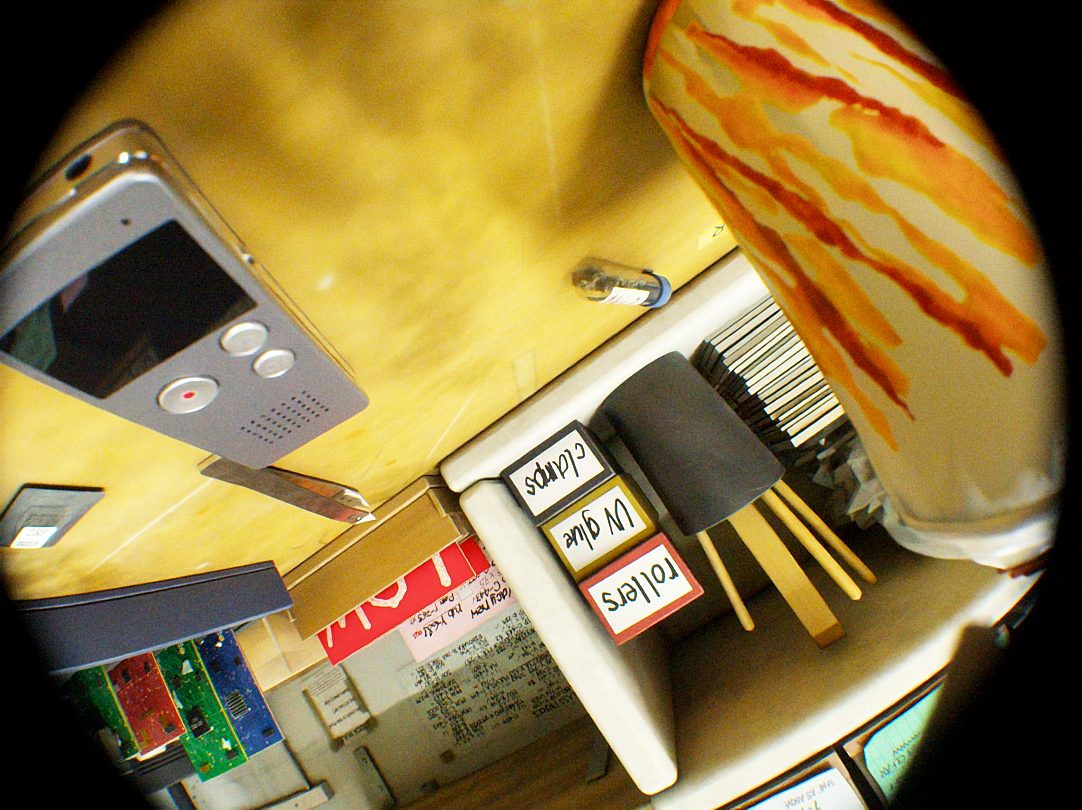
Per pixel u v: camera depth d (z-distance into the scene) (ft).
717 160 0.289
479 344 0.609
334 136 0.263
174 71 0.183
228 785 1.945
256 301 0.277
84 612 0.522
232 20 0.180
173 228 0.206
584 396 0.896
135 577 0.597
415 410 0.673
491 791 1.365
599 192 0.469
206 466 0.463
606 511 0.945
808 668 0.848
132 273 0.210
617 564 0.909
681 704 1.048
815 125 0.223
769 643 1.056
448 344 0.562
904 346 0.219
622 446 1.570
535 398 0.920
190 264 0.228
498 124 0.325
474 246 0.431
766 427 1.107
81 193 0.170
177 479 0.467
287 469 0.599
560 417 0.907
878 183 0.206
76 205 0.169
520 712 1.653
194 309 0.253
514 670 1.681
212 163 0.233
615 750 0.793
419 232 0.375
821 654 0.863
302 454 0.588
